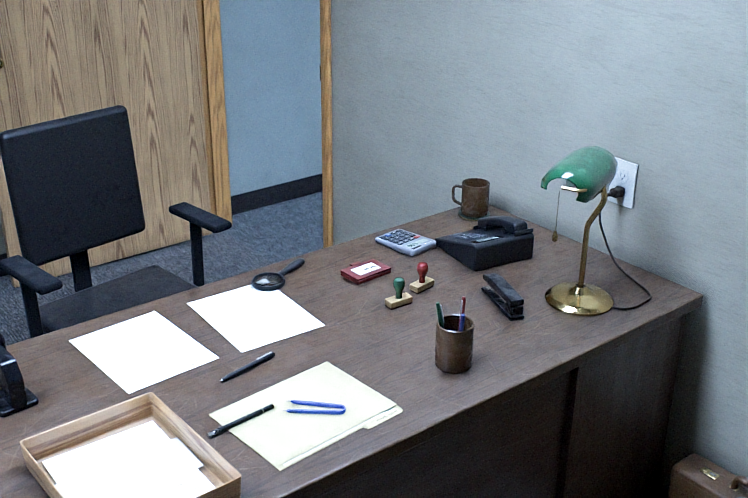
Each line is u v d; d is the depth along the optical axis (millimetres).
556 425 2186
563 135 2587
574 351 2063
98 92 3873
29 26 3607
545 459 2206
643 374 2324
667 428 2558
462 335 1938
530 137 2688
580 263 2243
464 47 2807
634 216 2464
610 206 2520
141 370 1973
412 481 1911
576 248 2564
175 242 4353
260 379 1948
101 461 1676
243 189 4703
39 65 3682
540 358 2035
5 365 1800
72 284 3992
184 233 4368
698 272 2350
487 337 2116
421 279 2315
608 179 2149
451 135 2954
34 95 3710
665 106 2302
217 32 4172
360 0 3142
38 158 2726
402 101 3103
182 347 2061
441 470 1961
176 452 1701
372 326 2157
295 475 1663
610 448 2345
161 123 4103
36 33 3633
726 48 2133
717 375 2383
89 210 2881
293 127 4768
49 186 2769
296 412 1831
